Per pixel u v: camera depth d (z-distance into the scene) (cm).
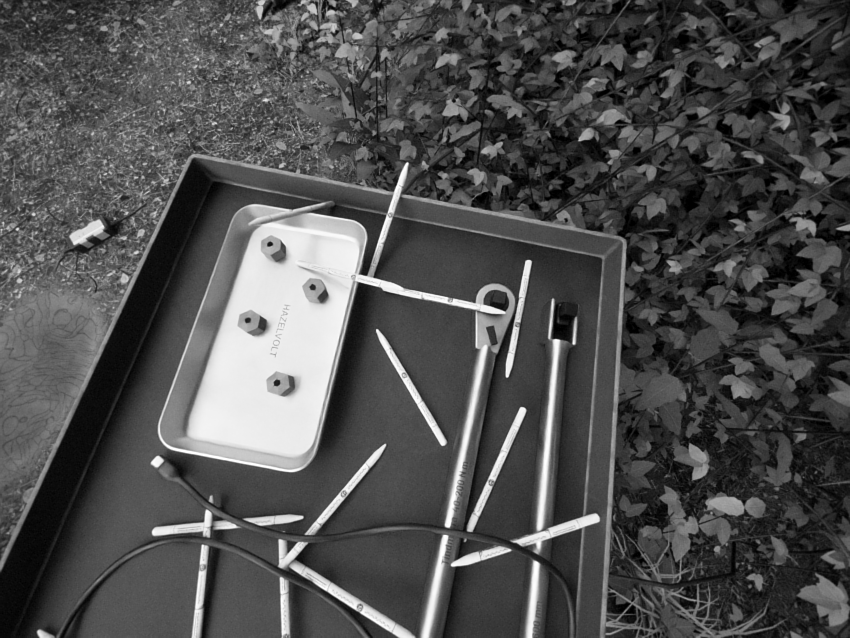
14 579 29.6
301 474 34.3
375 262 38.9
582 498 34.2
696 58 83.6
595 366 37.6
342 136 129.1
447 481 32.7
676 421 55.3
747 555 90.4
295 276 38.7
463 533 30.0
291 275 38.8
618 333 34.7
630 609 99.6
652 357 98.2
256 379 35.7
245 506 33.5
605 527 30.2
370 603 31.6
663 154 84.5
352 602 30.0
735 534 105.2
